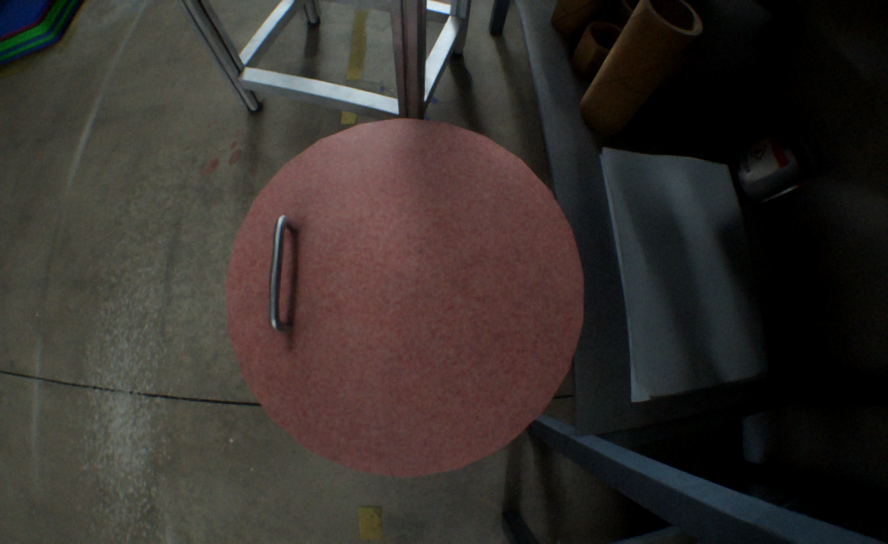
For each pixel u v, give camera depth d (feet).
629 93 1.544
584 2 1.782
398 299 0.883
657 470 0.933
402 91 1.904
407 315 0.877
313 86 2.167
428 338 0.870
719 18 1.553
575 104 1.933
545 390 0.903
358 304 0.877
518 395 0.883
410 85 1.836
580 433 1.504
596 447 1.297
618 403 1.544
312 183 0.972
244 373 0.869
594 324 1.629
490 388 0.867
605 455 1.182
